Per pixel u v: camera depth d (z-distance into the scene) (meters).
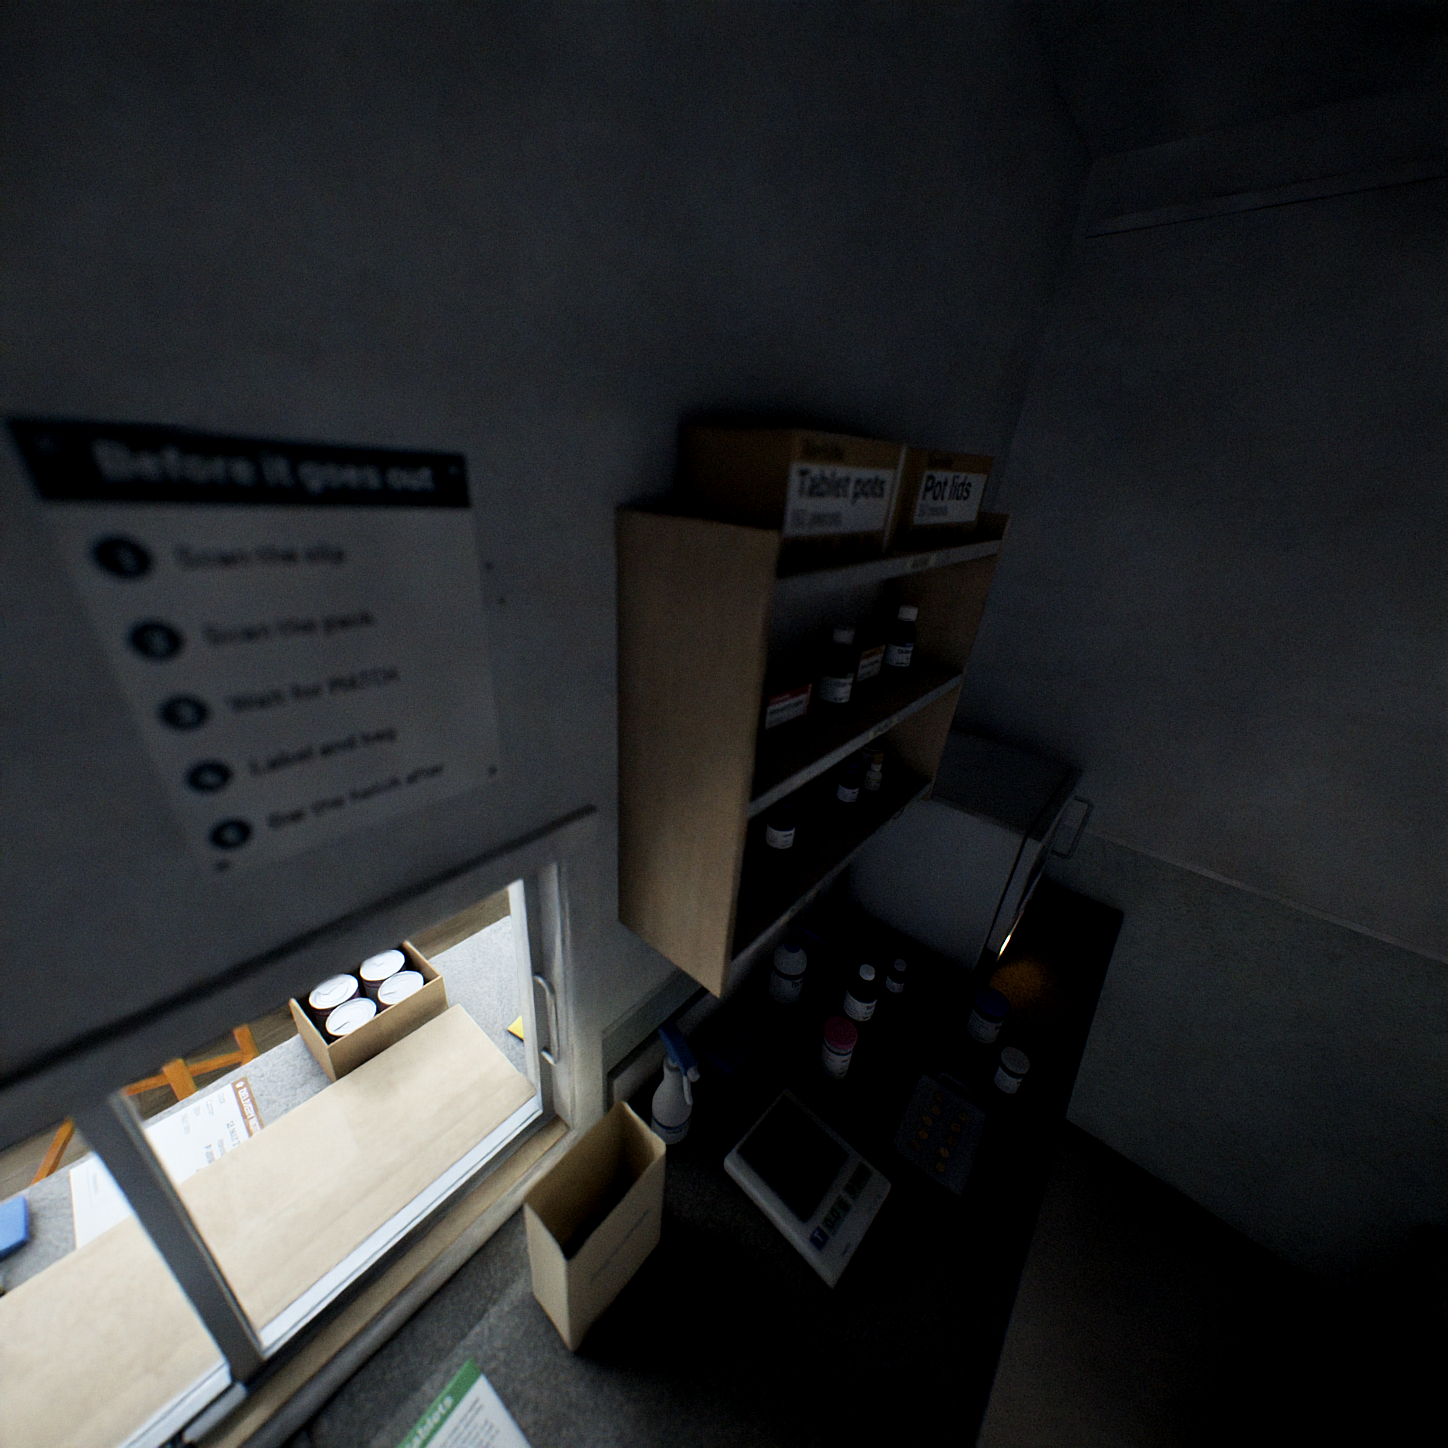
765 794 0.653
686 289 0.583
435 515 0.469
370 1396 0.717
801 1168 0.921
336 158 0.367
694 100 0.528
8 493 0.316
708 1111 1.029
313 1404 0.703
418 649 0.494
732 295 0.629
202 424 0.359
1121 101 1.047
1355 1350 1.562
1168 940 1.562
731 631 0.551
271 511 0.393
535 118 0.439
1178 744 1.418
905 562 0.728
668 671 0.625
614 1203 0.899
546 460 0.529
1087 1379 1.462
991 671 1.639
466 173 0.418
